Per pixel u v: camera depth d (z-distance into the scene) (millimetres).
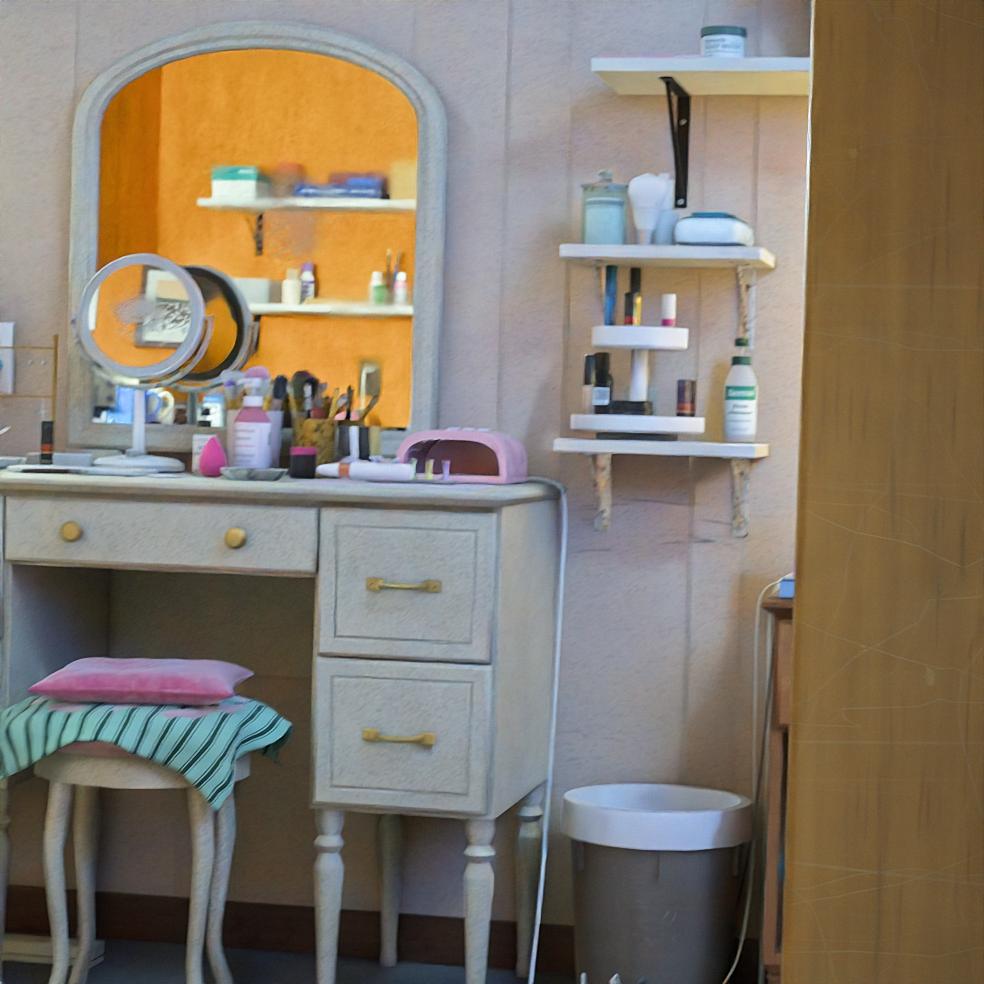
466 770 3310
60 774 3256
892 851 311
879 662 311
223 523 3372
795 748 313
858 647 311
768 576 3653
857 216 310
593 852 3455
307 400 3642
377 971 3706
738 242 3453
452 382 3746
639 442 3482
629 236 3685
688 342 3670
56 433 3881
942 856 310
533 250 3715
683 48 3661
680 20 3661
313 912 3801
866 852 311
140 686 3244
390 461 3391
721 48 3423
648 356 3683
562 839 3728
